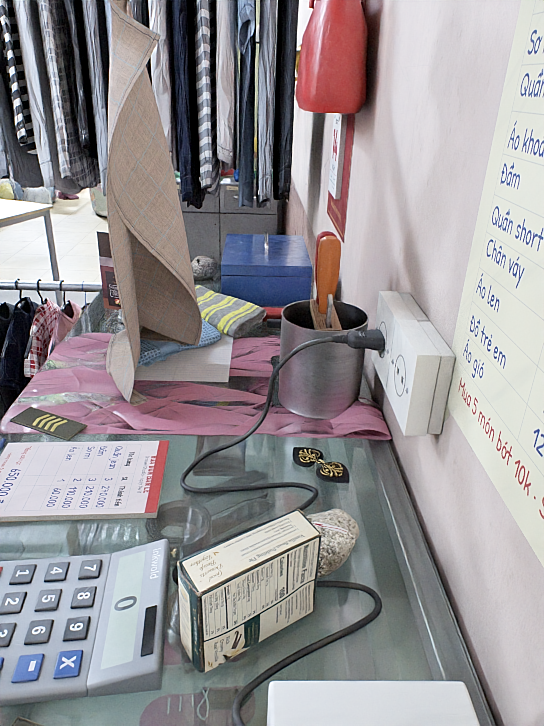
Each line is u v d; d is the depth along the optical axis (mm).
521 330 389
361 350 748
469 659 475
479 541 455
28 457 661
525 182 388
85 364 891
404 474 674
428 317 593
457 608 502
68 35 1414
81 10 1441
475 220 474
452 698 301
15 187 6489
